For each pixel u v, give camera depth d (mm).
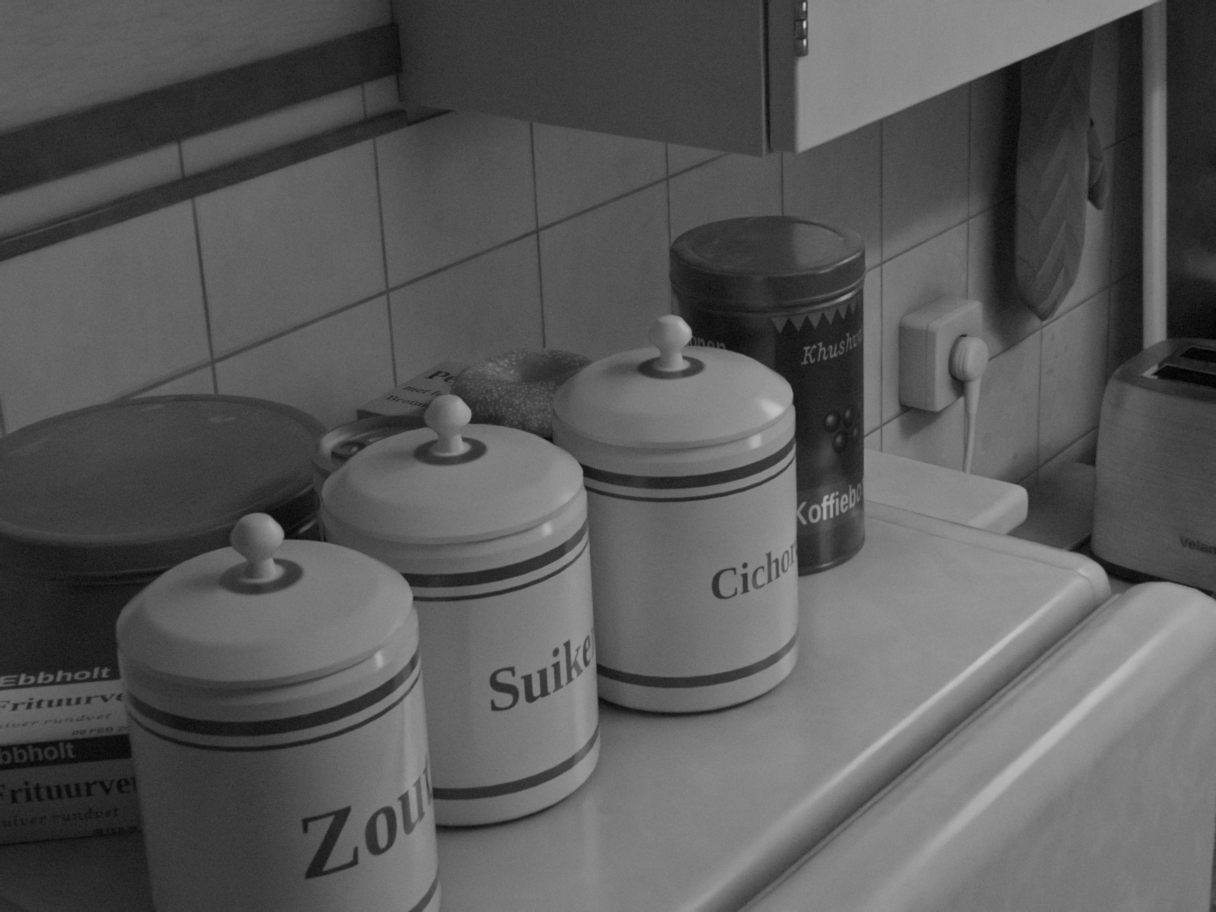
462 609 864
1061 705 981
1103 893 1011
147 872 887
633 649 973
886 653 1029
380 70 1356
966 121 1957
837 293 1061
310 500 1041
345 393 1389
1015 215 1996
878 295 1895
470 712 882
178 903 801
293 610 775
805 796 918
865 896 854
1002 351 2103
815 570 1109
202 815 776
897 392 1956
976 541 1138
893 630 1050
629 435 937
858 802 939
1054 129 1985
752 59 1202
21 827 907
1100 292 2252
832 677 1010
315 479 995
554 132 1502
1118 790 1001
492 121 1449
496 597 866
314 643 762
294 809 772
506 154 1467
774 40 1191
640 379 966
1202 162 2206
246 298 1305
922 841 887
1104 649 1026
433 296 1437
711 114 1232
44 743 894
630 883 863
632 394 955
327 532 888
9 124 1153
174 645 765
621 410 945
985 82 1970
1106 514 2009
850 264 1064
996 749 948
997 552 1126
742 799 917
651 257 1620
